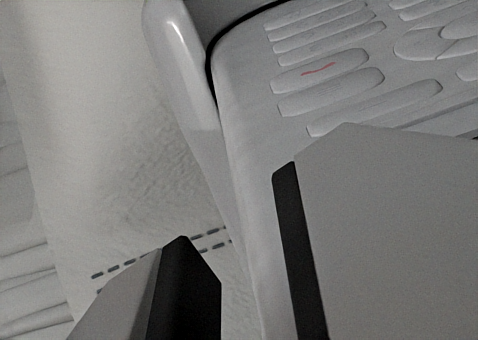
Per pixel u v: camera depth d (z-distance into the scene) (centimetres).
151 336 6.3
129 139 32.5
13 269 35.7
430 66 11.8
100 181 33.2
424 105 10.8
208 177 16.9
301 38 14.5
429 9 13.7
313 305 5.1
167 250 7.9
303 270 5.7
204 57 15.8
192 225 34.2
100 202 33.6
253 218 9.9
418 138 6.2
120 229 34.2
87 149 32.9
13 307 35.4
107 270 34.0
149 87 32.1
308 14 15.5
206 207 34.3
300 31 14.9
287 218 6.7
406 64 12.2
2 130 37.0
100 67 32.1
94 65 32.2
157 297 6.9
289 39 14.7
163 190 33.7
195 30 15.7
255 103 12.8
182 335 6.3
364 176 6.2
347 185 6.2
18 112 35.3
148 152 32.8
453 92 10.9
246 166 11.1
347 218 5.6
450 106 10.6
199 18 16.1
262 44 15.0
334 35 14.1
